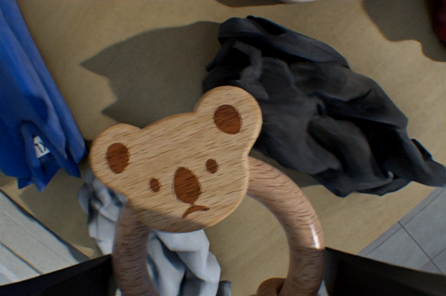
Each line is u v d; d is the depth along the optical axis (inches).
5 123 7.57
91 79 7.93
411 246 53.18
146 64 7.74
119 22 7.28
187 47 7.54
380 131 6.91
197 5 7.09
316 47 5.77
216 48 7.53
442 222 50.71
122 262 3.34
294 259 3.41
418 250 53.67
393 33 7.12
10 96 7.23
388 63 7.47
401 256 54.29
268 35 5.17
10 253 10.22
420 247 53.38
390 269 2.54
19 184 8.20
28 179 8.33
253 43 5.58
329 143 7.12
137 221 3.37
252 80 6.23
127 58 7.68
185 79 7.89
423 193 9.14
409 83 7.66
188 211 3.23
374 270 2.59
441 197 48.29
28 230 11.75
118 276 3.35
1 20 5.95
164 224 3.23
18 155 7.95
